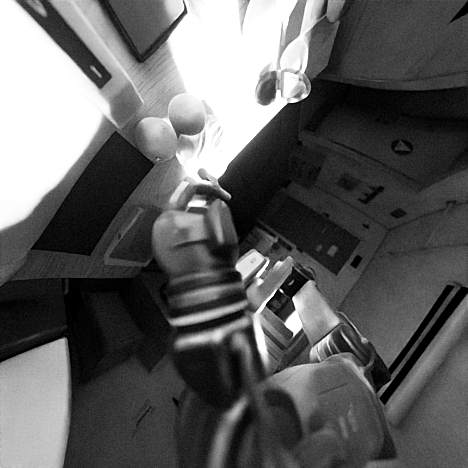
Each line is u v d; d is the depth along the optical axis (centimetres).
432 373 68.9
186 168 32.7
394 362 79.6
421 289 103.1
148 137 18.1
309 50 33.6
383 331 111.7
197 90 22.7
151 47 14.6
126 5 12.0
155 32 13.7
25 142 9.5
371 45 86.5
